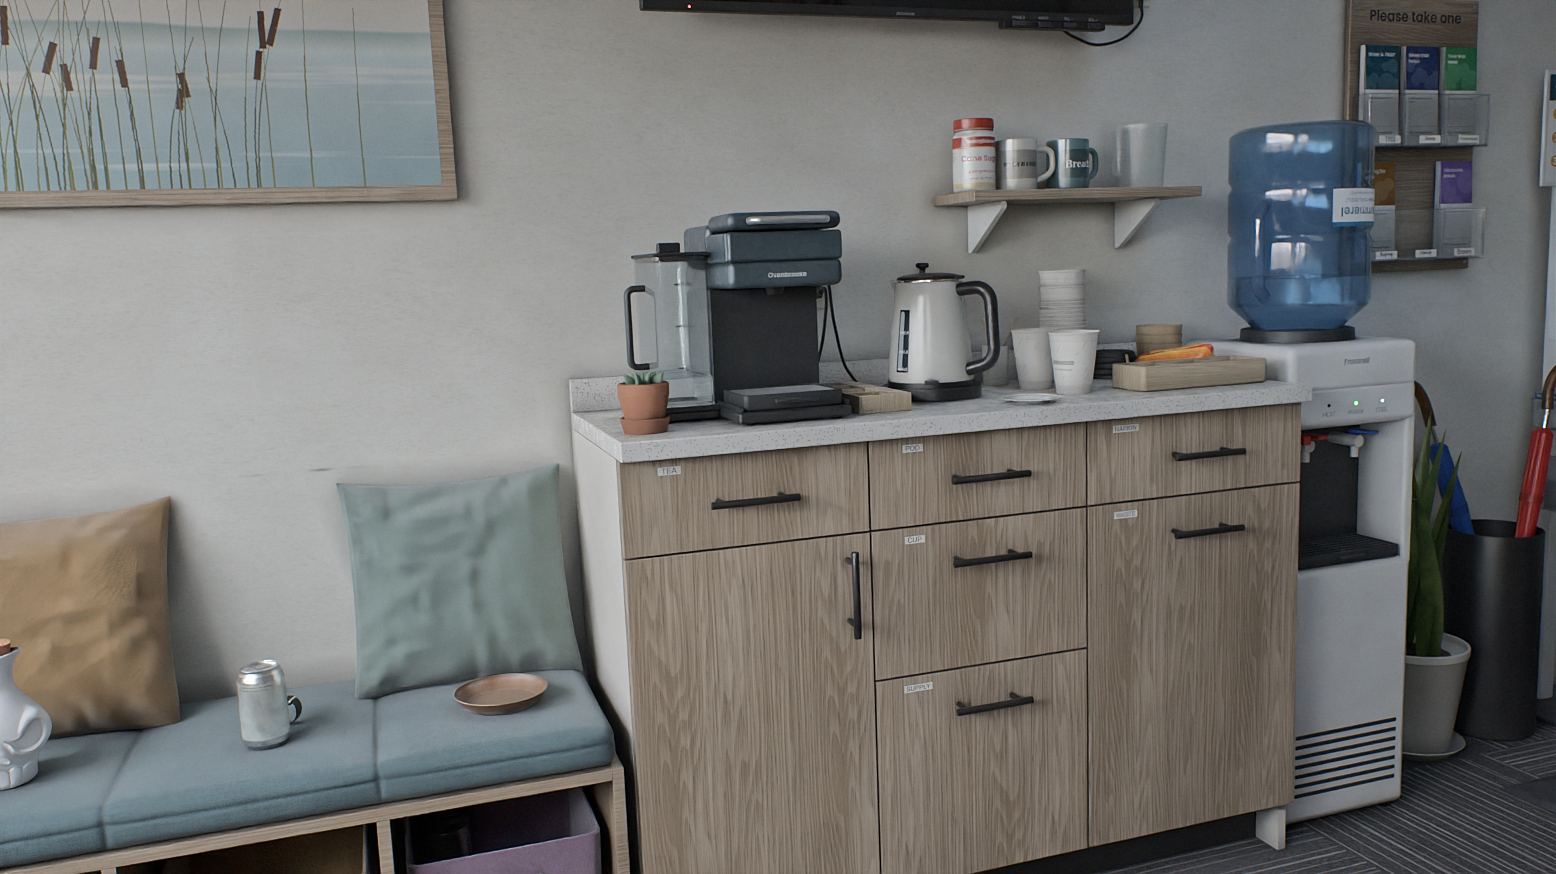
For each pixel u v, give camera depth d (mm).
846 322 2331
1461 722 2805
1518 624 2720
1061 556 2041
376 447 2076
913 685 1978
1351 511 2476
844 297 2324
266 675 1750
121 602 1855
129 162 1880
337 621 2090
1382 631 2382
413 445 2096
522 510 2068
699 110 2188
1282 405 2154
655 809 1857
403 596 1966
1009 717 2046
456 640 1980
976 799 2045
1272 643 2213
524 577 2030
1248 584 2178
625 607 1823
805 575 1891
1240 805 2235
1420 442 2842
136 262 1922
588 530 2090
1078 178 2313
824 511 1889
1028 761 2070
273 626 2057
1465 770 2618
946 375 2104
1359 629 2362
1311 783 2369
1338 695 2365
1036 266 2452
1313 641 2328
